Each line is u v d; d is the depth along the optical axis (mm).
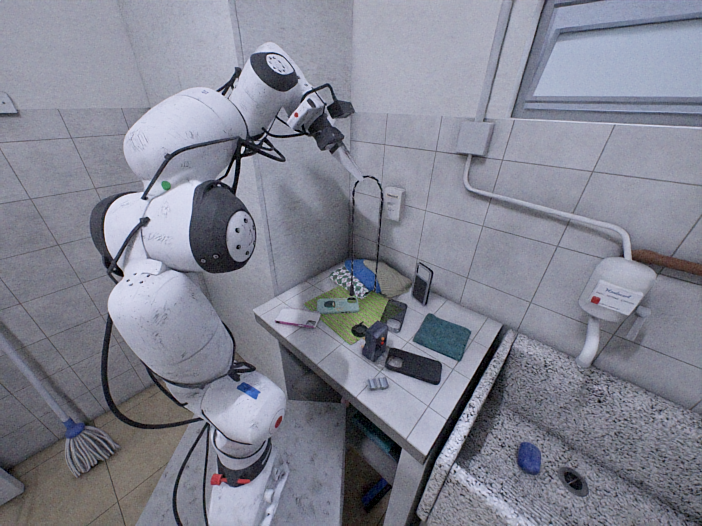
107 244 349
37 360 1243
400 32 812
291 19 748
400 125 922
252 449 568
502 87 700
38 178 1047
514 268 849
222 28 679
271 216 934
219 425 465
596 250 697
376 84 924
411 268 1123
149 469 1317
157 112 334
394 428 642
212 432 565
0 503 1186
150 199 342
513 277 861
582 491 760
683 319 637
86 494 1232
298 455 732
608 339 753
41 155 1032
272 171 874
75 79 1027
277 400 481
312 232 1111
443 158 867
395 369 768
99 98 1091
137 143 316
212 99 383
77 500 1214
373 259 1251
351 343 857
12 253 1068
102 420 1513
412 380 751
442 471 583
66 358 1321
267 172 862
